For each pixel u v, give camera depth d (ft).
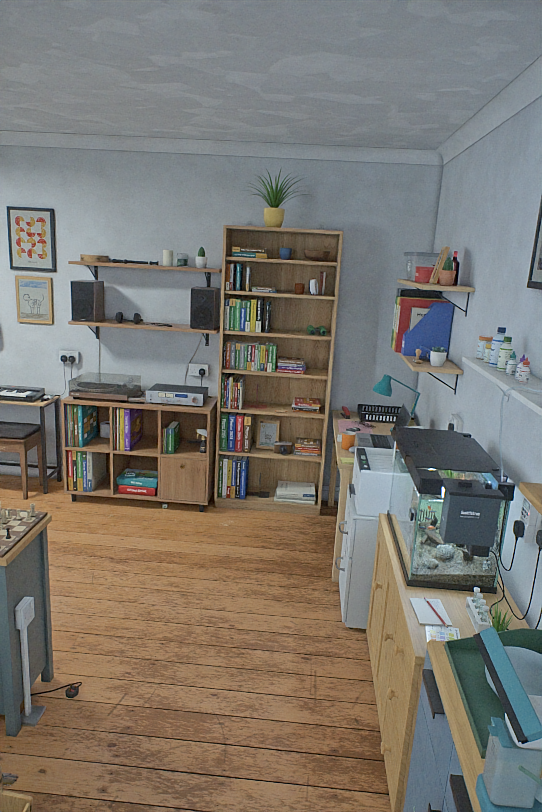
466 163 10.999
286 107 9.839
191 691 8.384
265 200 12.957
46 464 14.551
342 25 6.247
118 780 6.925
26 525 7.512
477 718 4.583
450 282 9.970
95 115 11.263
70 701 8.077
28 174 13.775
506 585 7.418
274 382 14.451
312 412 13.812
